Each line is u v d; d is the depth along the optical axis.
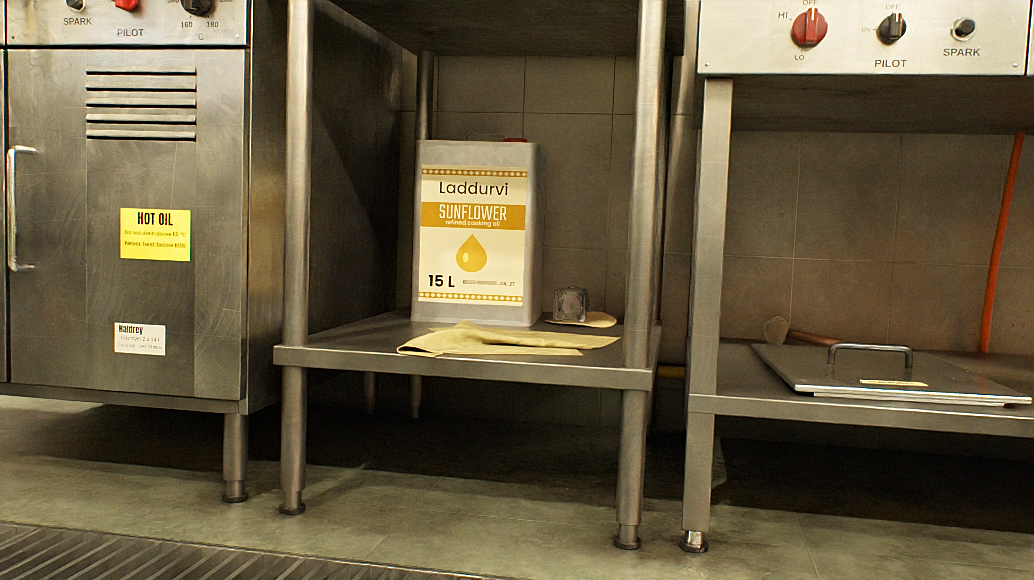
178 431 1.833
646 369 1.236
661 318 1.911
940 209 1.838
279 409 2.069
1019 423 1.163
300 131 1.311
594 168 1.966
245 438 1.403
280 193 1.421
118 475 1.521
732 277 1.927
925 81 1.185
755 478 1.640
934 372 1.385
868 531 1.373
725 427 1.952
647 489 1.549
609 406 1.997
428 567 1.171
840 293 1.887
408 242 2.059
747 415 1.228
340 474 1.572
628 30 1.653
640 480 1.256
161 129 1.321
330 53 1.590
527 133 1.989
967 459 1.835
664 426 1.977
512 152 1.658
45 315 1.380
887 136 1.848
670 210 1.942
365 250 1.816
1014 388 1.376
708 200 1.219
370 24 1.681
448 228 1.682
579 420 2.013
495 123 2.001
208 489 1.462
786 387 1.314
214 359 1.331
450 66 2.011
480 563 1.191
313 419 1.981
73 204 1.357
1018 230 1.813
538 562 1.201
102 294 1.359
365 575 1.152
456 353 1.312
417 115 1.941
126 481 1.489
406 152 2.045
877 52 1.127
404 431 1.901
